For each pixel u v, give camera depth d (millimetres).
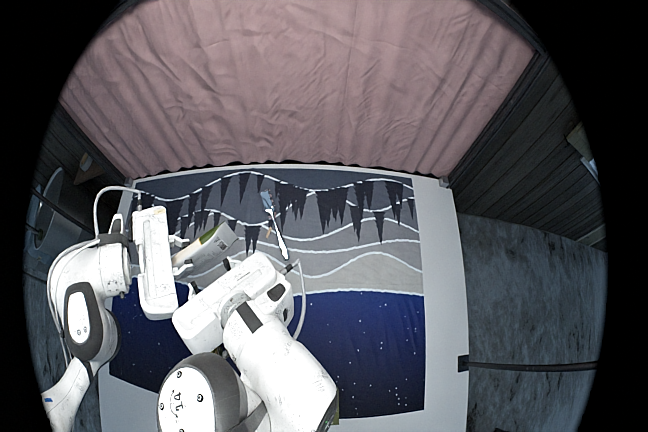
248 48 485
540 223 1795
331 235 885
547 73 452
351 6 376
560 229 1785
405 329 816
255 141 826
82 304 224
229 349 288
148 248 356
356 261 866
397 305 835
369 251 876
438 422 738
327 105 690
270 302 318
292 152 912
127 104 530
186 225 881
